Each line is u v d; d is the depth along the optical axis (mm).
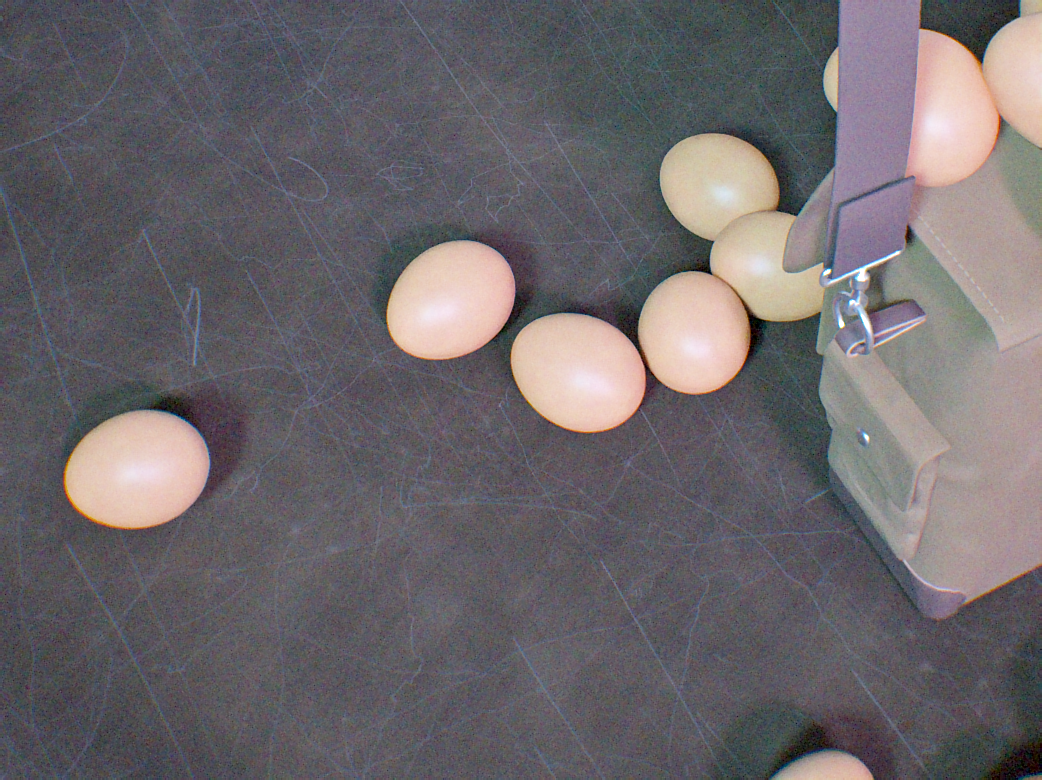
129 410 800
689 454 786
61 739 701
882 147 568
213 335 825
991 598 741
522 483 777
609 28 946
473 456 786
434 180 882
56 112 911
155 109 912
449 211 870
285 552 756
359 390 807
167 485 736
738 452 787
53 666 721
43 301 837
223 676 720
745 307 811
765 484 777
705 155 836
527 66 929
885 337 634
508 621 736
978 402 631
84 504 741
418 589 745
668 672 722
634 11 954
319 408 801
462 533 762
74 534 760
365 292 841
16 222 866
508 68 929
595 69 928
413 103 914
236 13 954
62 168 887
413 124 905
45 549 755
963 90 602
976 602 740
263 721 708
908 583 728
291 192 878
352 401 803
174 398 804
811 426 795
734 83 922
